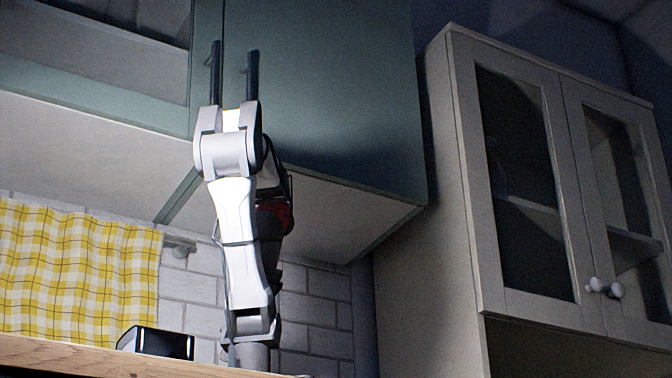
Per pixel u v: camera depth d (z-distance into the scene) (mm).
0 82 1460
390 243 2098
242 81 1741
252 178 1273
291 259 2049
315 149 1768
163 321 1813
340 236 1991
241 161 1251
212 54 1674
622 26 3257
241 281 1286
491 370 2054
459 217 1867
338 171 1776
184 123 1624
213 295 1900
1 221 1639
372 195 1835
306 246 2027
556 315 1840
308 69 1851
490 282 1777
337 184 1789
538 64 2187
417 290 1954
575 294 1911
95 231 1743
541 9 3068
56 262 1674
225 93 1705
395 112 1938
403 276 2018
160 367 1100
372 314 2116
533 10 3039
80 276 1668
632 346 1959
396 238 2078
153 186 1766
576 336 1880
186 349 1408
